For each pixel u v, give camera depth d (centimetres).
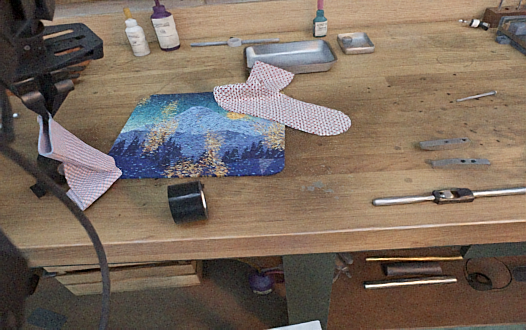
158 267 103.1
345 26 96.3
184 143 60.8
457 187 49.3
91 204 51.8
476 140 56.7
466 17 94.9
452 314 100.1
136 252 48.0
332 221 46.4
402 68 76.7
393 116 63.3
